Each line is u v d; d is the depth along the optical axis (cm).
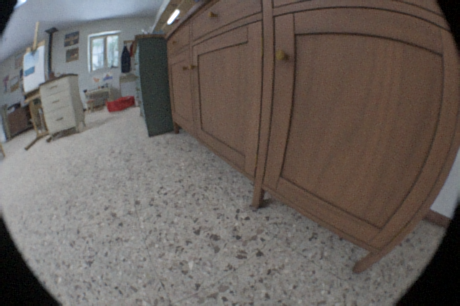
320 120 26.8
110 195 50.3
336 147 24.6
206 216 48.1
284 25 26.6
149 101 110.0
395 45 9.9
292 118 32.6
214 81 56.2
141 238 34.8
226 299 19.2
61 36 150.1
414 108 9.5
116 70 300.7
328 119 25.2
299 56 27.0
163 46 103.0
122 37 279.7
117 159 80.4
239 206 52.9
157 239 36.0
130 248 29.8
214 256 32.7
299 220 43.2
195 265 29.2
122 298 11.8
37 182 32.6
